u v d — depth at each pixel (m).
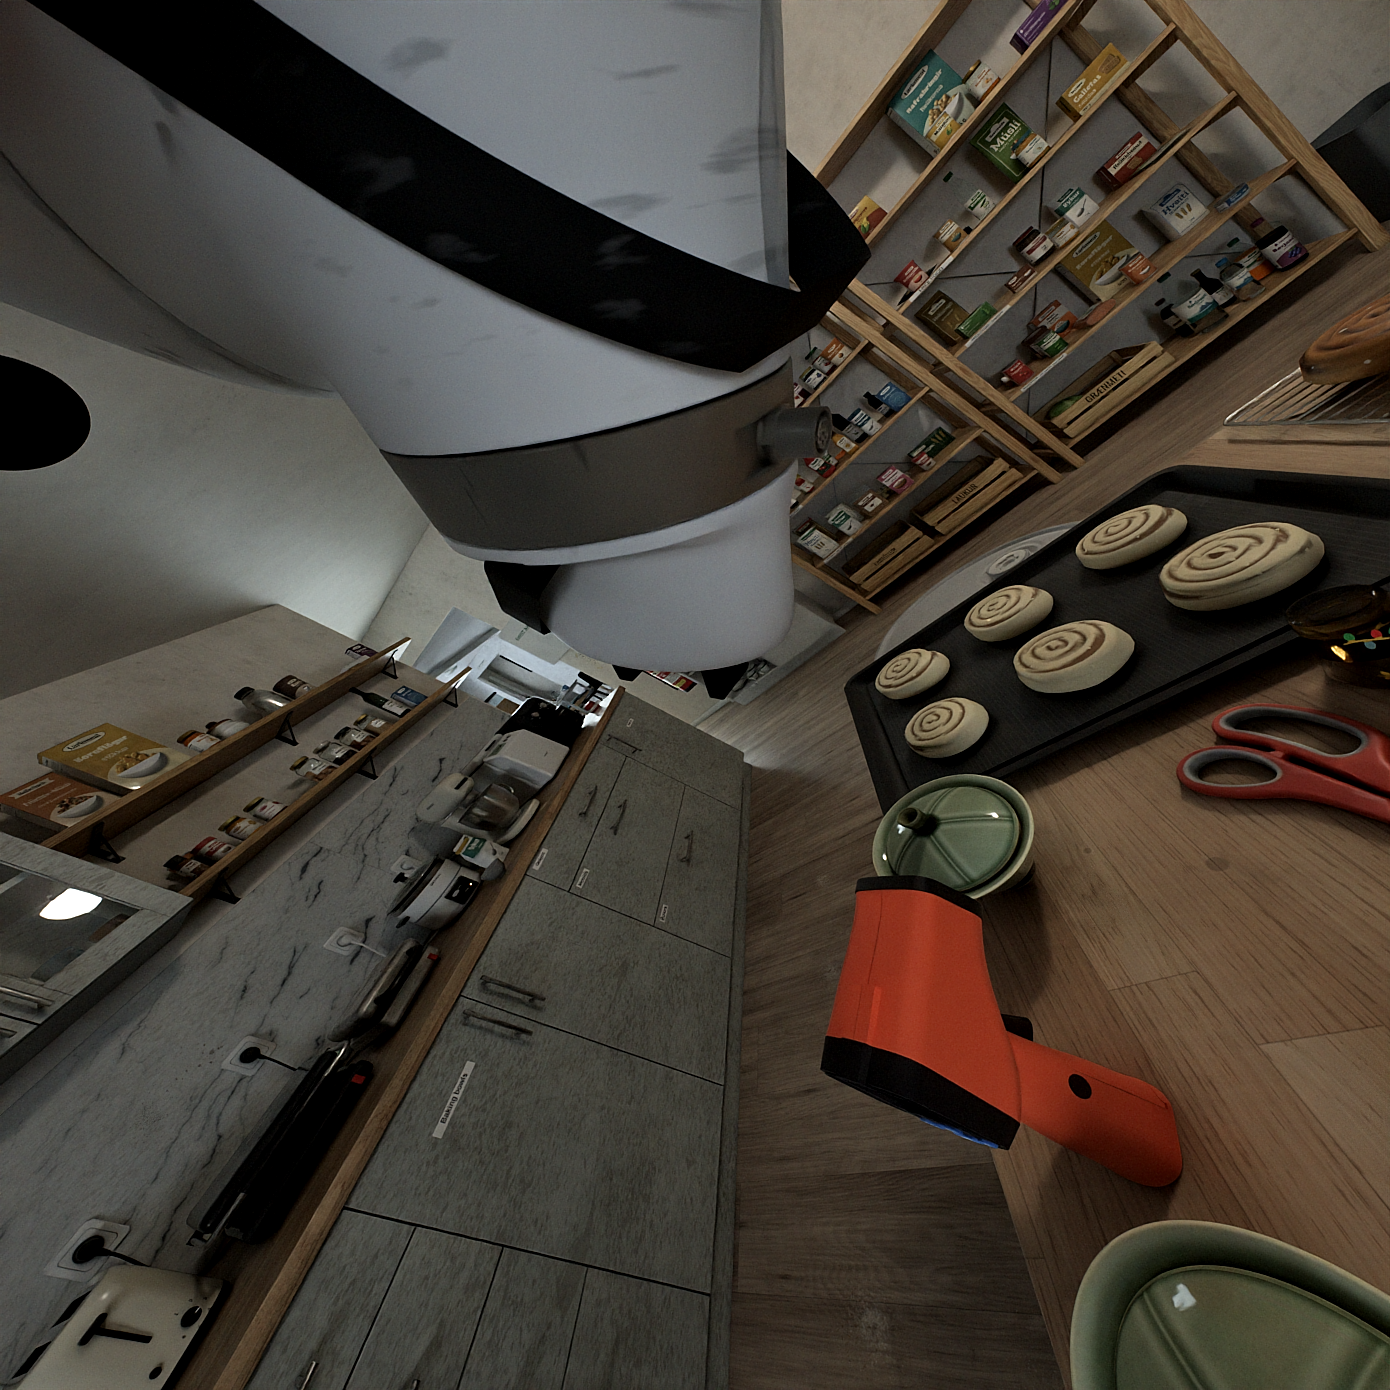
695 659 0.130
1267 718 0.305
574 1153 1.113
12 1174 1.048
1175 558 0.395
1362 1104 0.192
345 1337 0.794
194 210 0.063
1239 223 2.178
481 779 2.157
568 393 0.071
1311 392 0.436
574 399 0.071
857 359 2.619
